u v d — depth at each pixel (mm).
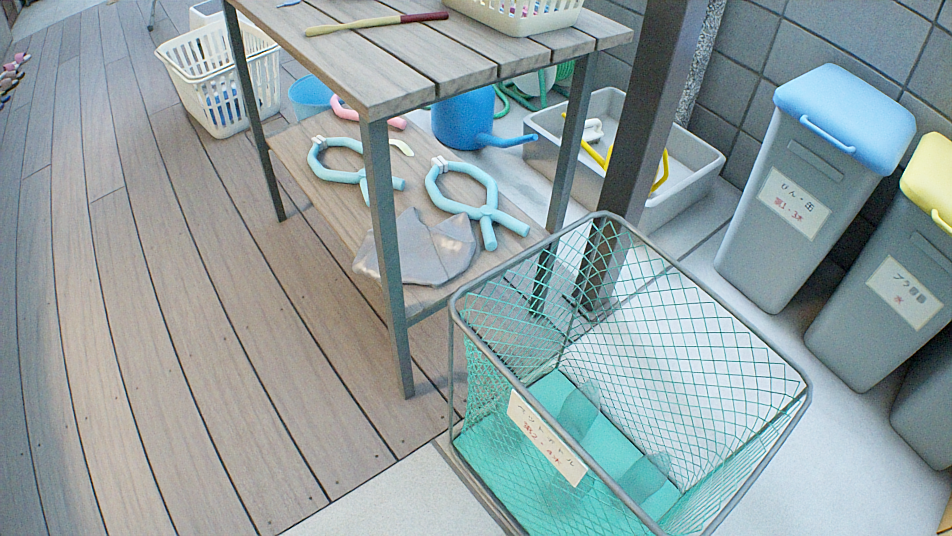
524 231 935
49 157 1555
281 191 1426
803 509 859
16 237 1258
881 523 815
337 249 1281
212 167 1499
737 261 1219
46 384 939
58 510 750
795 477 909
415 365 1069
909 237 782
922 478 874
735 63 1347
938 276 751
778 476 913
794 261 1065
